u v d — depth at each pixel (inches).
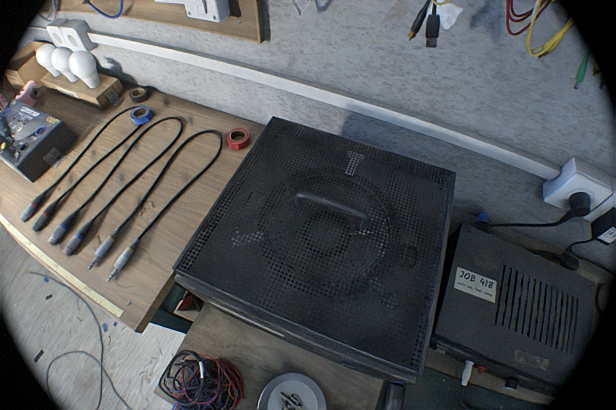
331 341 11.56
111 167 24.49
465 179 22.19
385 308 12.11
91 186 23.37
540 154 17.38
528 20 11.97
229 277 14.05
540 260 18.90
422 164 16.40
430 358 18.56
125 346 45.54
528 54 13.24
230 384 16.82
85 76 26.29
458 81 16.31
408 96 18.66
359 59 18.04
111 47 27.37
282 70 21.36
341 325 11.73
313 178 17.13
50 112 28.68
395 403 16.15
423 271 14.34
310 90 20.95
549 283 17.97
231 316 19.97
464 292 17.78
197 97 28.44
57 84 28.64
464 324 16.70
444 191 15.41
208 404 16.23
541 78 13.81
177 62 25.37
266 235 15.04
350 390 17.56
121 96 29.79
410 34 12.70
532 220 22.22
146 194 22.75
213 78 25.20
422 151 21.90
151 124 27.38
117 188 23.29
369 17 15.59
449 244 21.64
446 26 14.17
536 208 21.05
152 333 46.97
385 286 12.62
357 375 18.05
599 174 15.44
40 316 46.95
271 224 14.19
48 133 23.37
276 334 16.85
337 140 17.29
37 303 48.22
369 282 12.71
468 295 17.67
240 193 16.70
